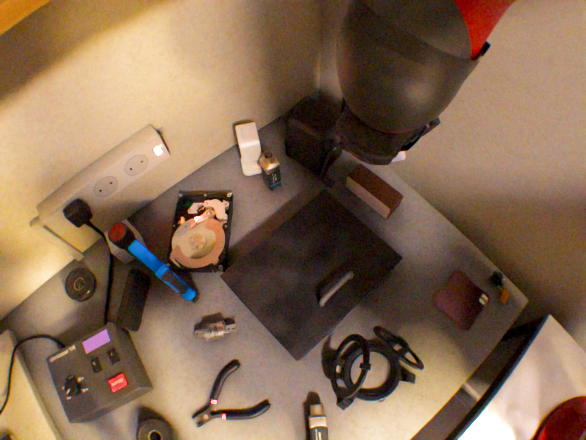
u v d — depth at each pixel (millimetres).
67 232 542
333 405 473
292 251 535
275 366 503
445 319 525
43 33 300
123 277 575
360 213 619
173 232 587
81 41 344
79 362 453
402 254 580
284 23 547
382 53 181
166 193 652
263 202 636
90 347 464
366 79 202
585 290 442
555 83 322
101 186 490
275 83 650
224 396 483
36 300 554
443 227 600
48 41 312
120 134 491
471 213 600
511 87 380
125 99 454
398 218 612
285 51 601
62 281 572
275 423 463
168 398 480
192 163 657
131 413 467
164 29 414
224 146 687
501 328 510
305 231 550
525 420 411
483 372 928
